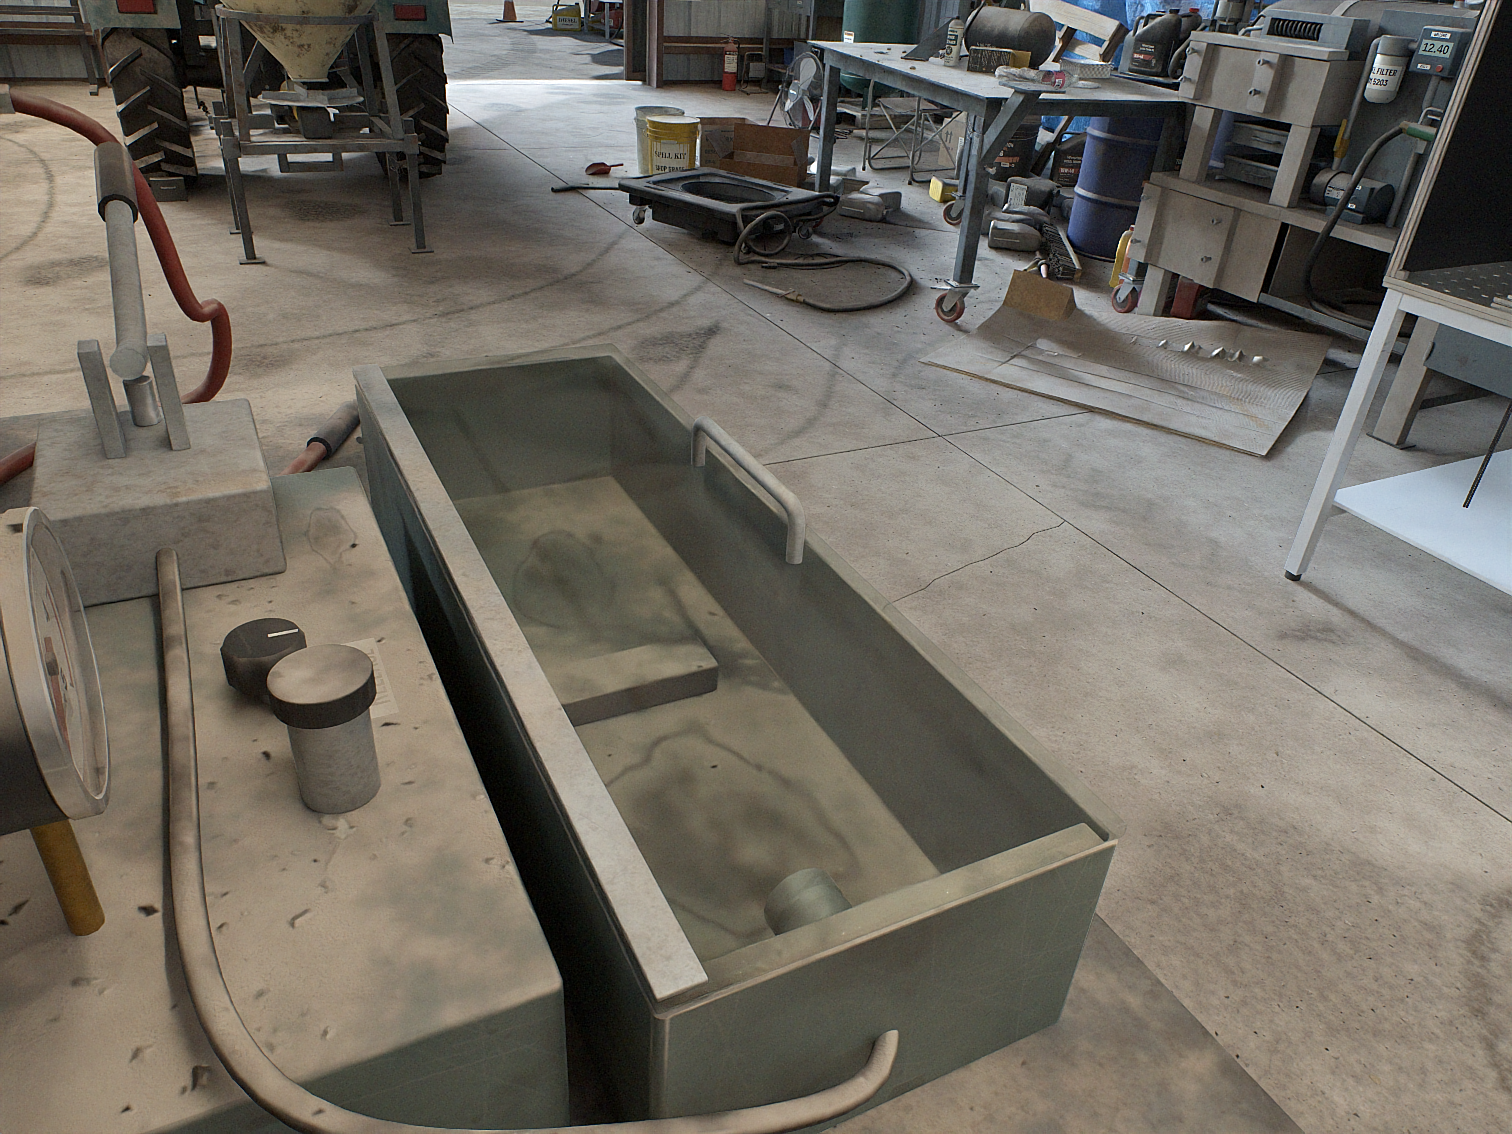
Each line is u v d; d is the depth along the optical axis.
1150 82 4.983
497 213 5.522
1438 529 2.529
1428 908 1.813
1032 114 4.002
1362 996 1.649
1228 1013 1.608
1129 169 5.196
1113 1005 0.541
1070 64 4.609
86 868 0.403
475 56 11.172
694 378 3.703
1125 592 2.644
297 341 3.776
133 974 0.396
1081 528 2.922
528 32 13.670
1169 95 4.207
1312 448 3.503
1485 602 2.710
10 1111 0.350
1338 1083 1.519
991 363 3.988
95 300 4.014
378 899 0.433
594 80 10.134
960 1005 0.472
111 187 0.809
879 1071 0.435
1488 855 1.931
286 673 0.449
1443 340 3.299
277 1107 0.333
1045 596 2.605
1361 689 2.351
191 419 0.670
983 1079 0.502
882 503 2.977
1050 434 3.470
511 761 0.536
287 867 0.444
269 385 3.425
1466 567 2.377
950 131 7.312
